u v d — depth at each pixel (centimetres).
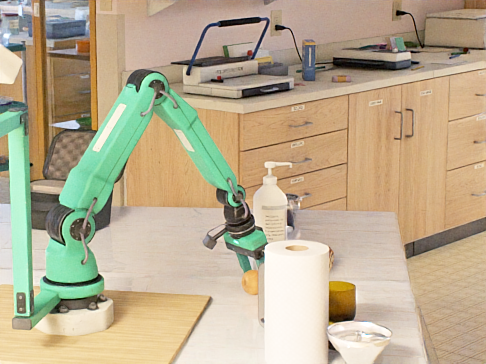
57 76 824.8
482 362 462.6
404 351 257.2
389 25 669.5
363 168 552.5
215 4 568.2
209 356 255.4
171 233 354.6
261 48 580.1
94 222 267.5
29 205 246.3
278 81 517.5
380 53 586.9
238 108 488.7
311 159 518.2
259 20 524.0
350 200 548.4
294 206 367.2
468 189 619.6
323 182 532.8
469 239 634.5
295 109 512.6
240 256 296.4
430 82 582.5
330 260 315.7
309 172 525.4
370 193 558.8
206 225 363.2
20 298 247.9
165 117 276.1
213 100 498.6
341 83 542.0
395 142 568.1
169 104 272.2
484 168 628.1
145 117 269.2
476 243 626.8
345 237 347.6
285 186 514.3
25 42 767.1
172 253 333.6
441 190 601.4
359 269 316.3
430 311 521.4
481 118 619.8
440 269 582.1
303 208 526.7
